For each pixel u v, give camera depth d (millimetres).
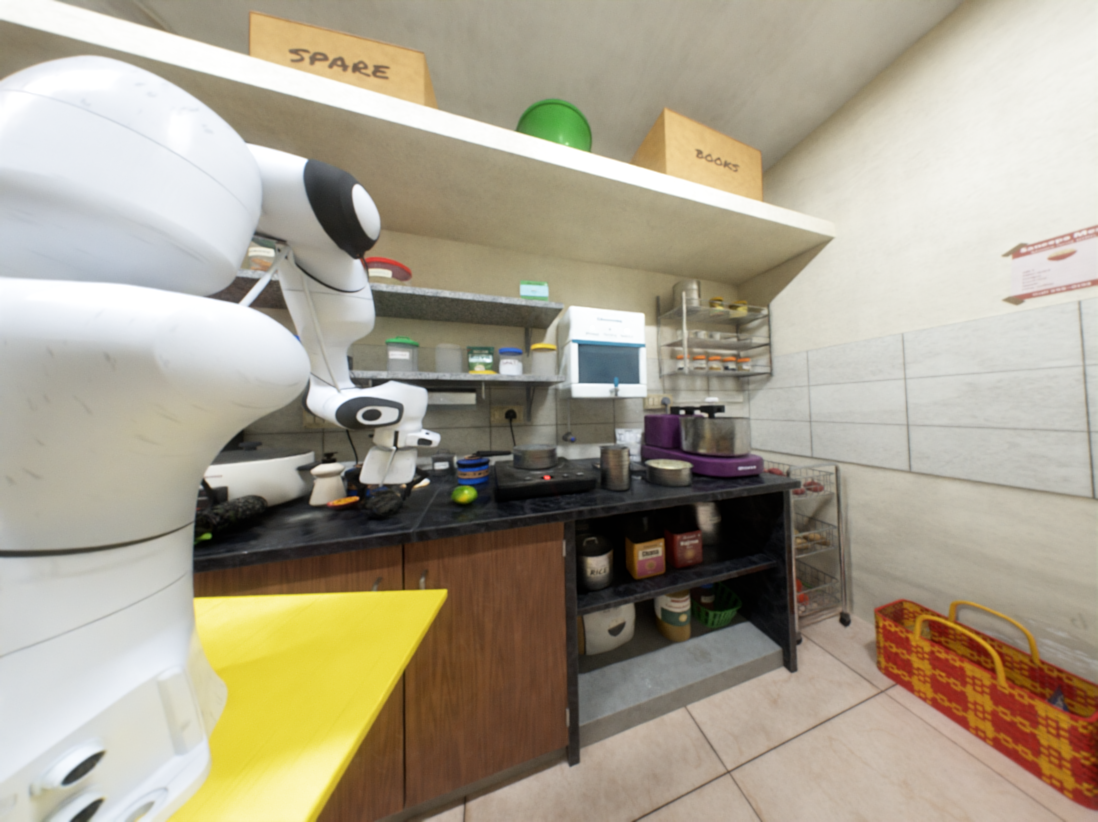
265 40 656
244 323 159
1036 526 737
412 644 248
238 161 223
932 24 886
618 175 849
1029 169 739
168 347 132
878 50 950
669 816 570
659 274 1441
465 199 919
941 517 891
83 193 153
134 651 156
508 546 614
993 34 788
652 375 1396
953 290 862
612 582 811
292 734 180
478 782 611
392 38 903
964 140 839
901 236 968
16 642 127
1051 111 710
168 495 169
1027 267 744
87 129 160
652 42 921
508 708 602
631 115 1150
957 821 558
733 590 1071
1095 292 661
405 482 601
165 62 550
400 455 586
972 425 826
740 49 942
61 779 123
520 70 992
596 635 878
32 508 128
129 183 166
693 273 1449
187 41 559
